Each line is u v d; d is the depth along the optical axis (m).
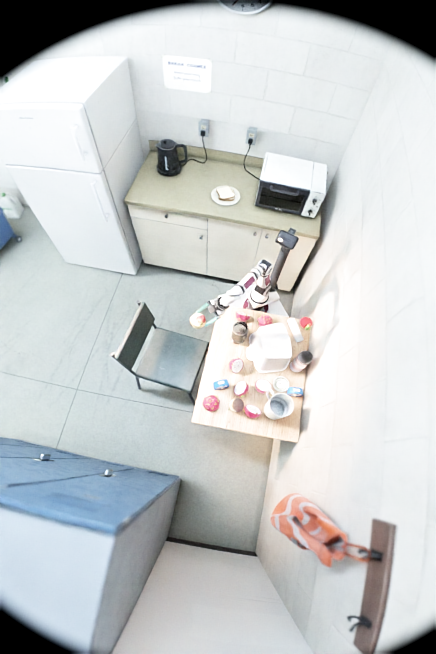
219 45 1.526
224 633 0.960
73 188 1.912
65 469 1.237
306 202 2.000
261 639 0.949
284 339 1.739
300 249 2.277
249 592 1.384
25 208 3.098
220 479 2.292
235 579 1.533
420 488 0.672
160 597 1.165
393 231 1.104
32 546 0.537
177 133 2.132
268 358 1.686
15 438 2.267
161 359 2.107
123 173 2.074
